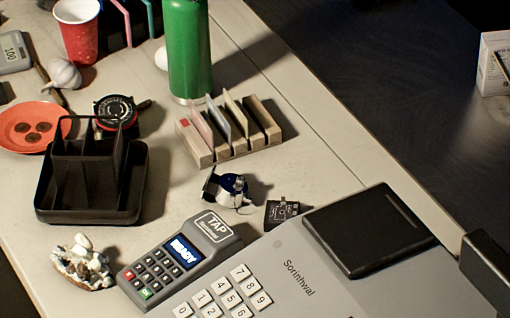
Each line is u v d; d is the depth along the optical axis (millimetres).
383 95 2188
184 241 1887
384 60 2258
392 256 1622
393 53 2271
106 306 1859
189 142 2072
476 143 2094
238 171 2060
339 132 2122
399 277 1611
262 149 2094
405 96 2185
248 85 2217
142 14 2292
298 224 1683
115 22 2293
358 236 1646
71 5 2240
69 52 2244
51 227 1978
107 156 1915
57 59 2201
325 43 2297
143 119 2158
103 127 2000
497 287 1455
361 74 2231
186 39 2083
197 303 1644
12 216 1998
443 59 2256
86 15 2253
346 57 2266
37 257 1933
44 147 2093
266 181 2041
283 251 1661
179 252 1875
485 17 3841
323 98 2186
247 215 1987
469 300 1580
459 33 2309
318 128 2131
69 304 1863
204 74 2144
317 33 2319
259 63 2260
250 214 1988
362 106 2169
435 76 2222
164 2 2058
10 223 1987
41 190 2013
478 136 2106
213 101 2188
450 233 1948
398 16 2350
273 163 2071
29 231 1973
